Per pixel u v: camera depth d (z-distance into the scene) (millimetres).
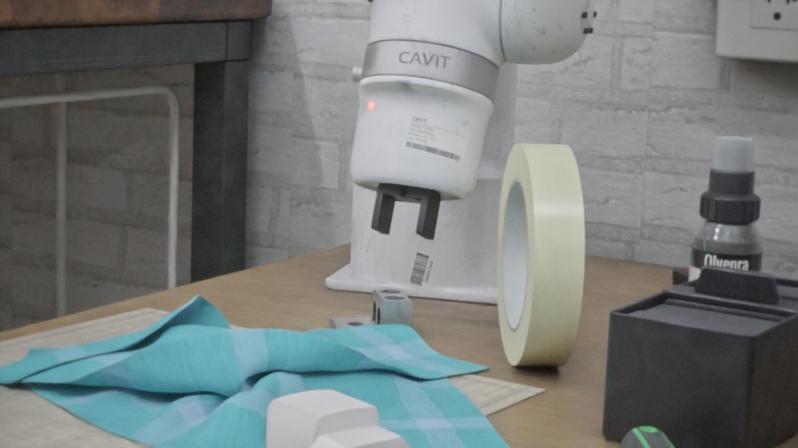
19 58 1063
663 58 1138
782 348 716
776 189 1109
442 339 903
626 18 1148
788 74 1095
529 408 774
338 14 1268
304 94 1293
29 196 1455
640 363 713
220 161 1274
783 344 716
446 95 893
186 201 1367
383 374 783
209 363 735
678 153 1141
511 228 885
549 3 882
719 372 693
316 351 757
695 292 762
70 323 906
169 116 1364
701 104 1128
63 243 1352
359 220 1033
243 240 1307
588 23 911
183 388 738
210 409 734
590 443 723
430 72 888
